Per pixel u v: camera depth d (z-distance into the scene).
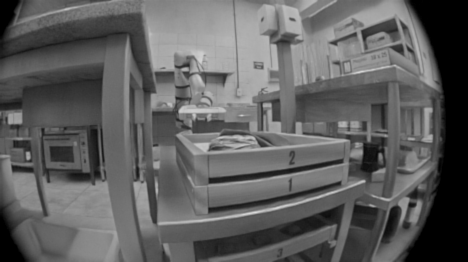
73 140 1.984
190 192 0.307
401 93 0.507
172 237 0.249
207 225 0.260
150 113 0.951
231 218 0.268
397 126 0.362
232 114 2.546
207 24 3.139
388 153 0.385
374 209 0.633
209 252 0.354
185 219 0.260
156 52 2.955
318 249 0.698
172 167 0.578
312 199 0.303
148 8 2.889
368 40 1.999
